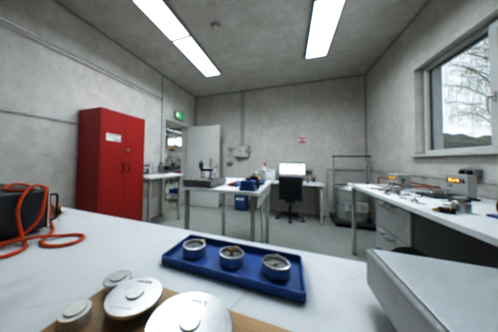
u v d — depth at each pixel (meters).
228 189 1.673
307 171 3.933
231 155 4.663
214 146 4.424
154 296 0.296
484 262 1.039
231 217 3.677
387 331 0.282
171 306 0.276
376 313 0.316
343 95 3.784
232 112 4.694
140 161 2.702
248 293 0.359
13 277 0.397
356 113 3.688
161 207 3.666
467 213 0.964
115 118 2.312
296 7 2.102
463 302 0.212
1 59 1.677
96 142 2.148
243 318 0.284
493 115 1.422
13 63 1.750
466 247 1.068
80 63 2.310
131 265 0.448
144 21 2.349
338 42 2.702
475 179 1.302
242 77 3.876
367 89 3.573
